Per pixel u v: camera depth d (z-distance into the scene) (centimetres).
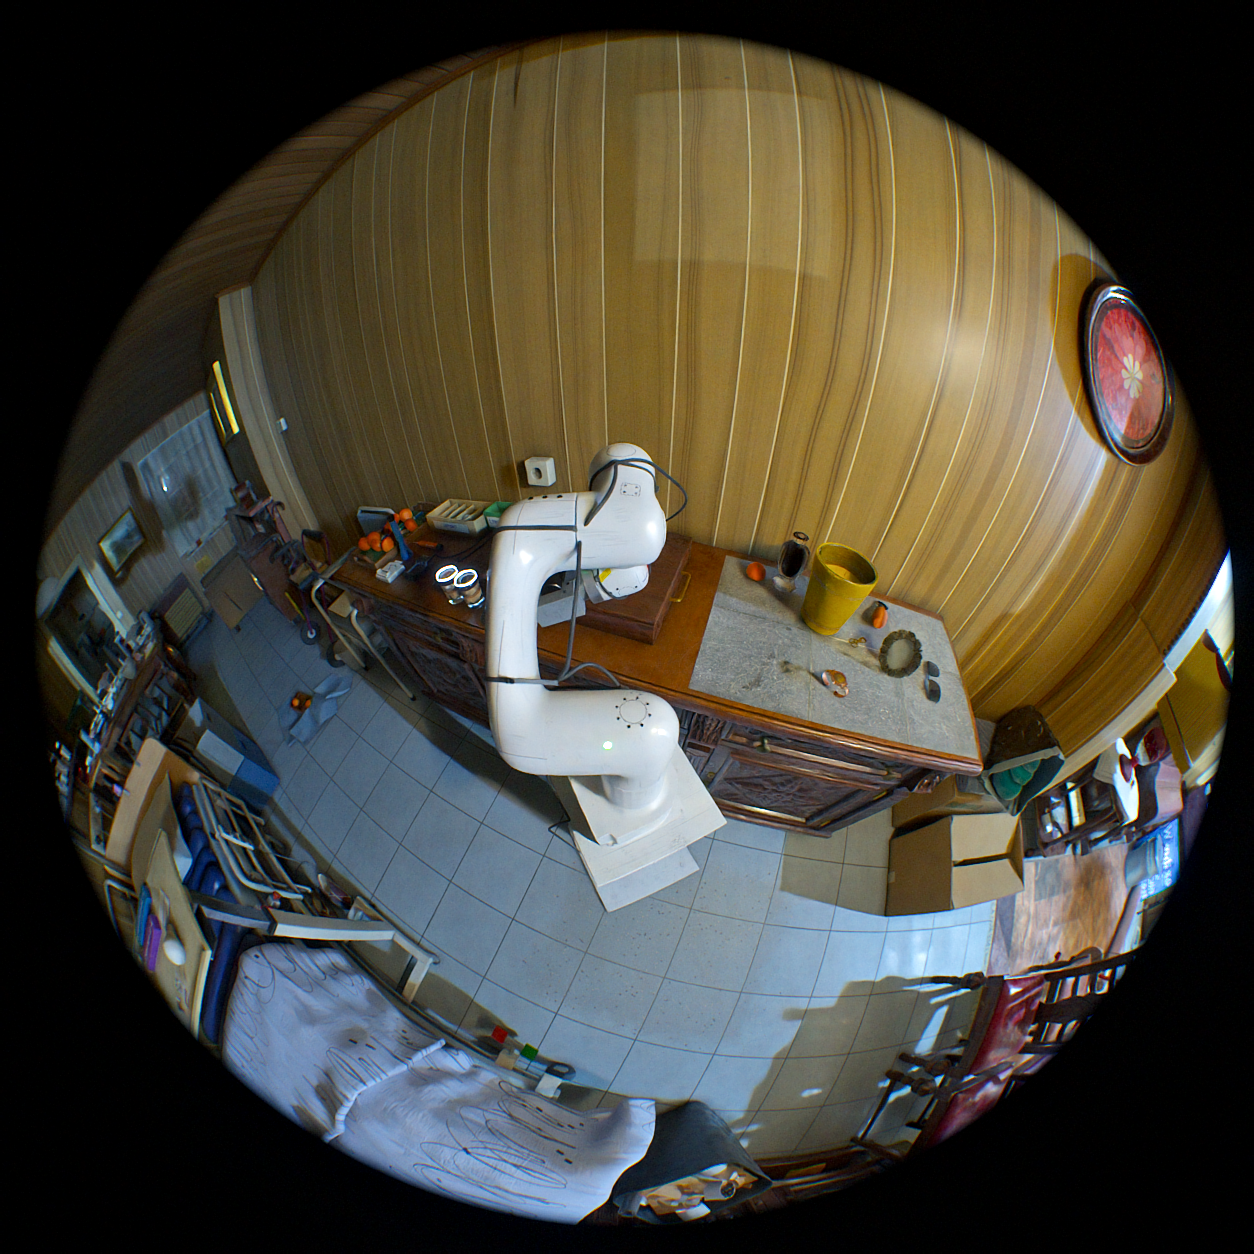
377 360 77.1
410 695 154.4
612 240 42.4
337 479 134.2
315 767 122.4
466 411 87.7
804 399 58.6
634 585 55.9
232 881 32.9
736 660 66.4
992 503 50.1
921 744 50.5
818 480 70.8
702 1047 55.0
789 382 57.2
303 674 163.3
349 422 102.4
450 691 133.8
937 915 73.3
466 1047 43.6
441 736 145.0
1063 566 43.8
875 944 73.9
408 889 93.1
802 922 88.5
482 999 65.8
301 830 96.9
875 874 96.3
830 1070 33.9
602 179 28.7
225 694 140.7
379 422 98.9
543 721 27.2
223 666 158.9
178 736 59.5
